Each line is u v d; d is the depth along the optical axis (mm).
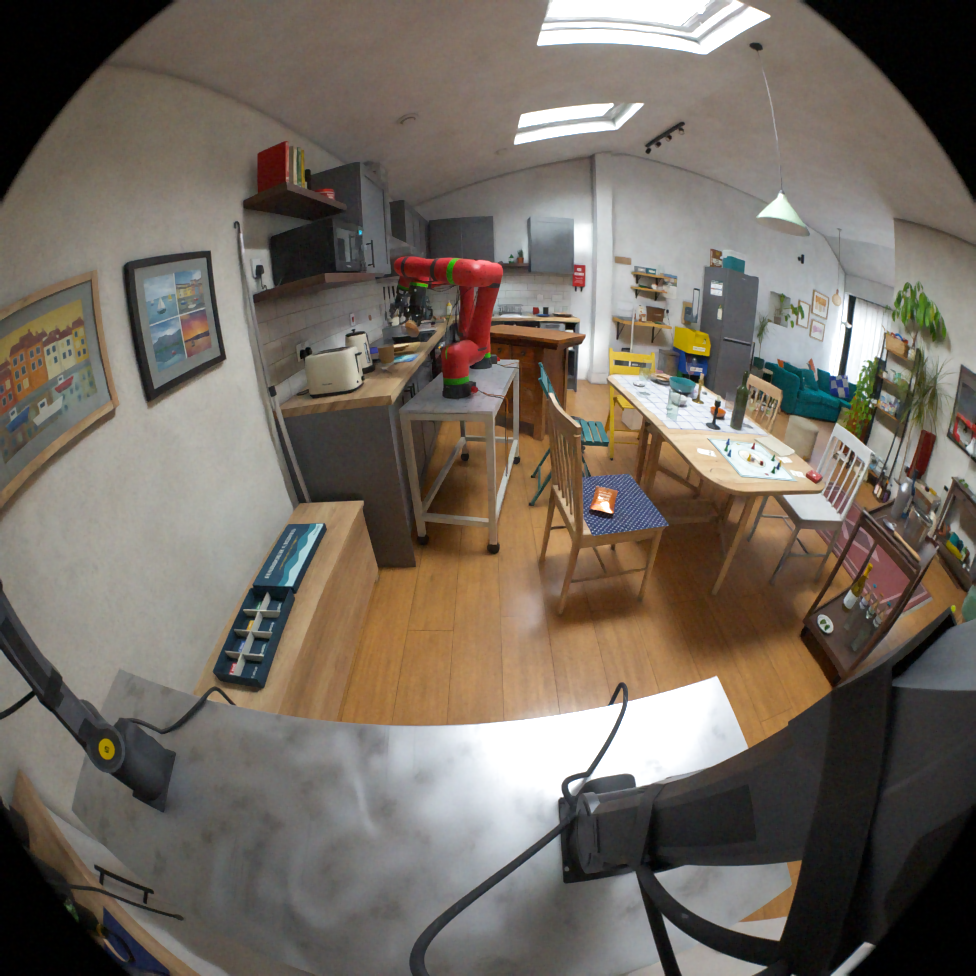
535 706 1259
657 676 1304
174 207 560
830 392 4165
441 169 2644
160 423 753
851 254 2695
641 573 1808
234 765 294
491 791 308
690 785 99
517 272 4104
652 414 1655
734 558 1827
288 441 1468
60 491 374
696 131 1921
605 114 2078
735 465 1216
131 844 131
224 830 219
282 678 863
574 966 137
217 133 570
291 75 596
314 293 1713
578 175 3337
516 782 315
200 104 390
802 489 1065
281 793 281
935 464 1427
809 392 3919
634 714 367
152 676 637
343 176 1403
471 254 3724
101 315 418
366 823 271
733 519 2136
